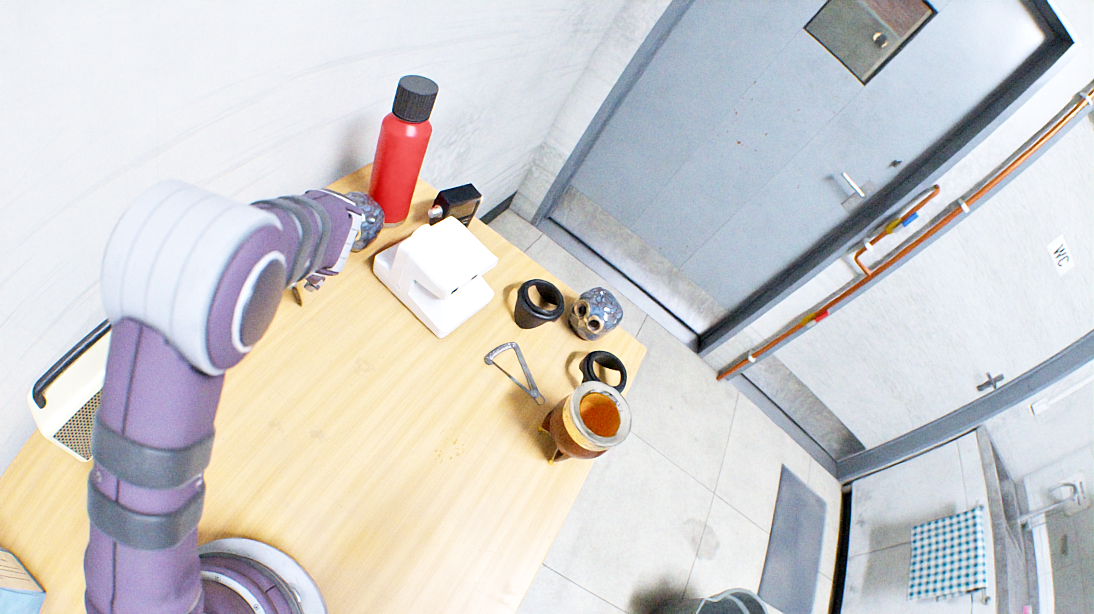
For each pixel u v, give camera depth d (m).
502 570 0.468
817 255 1.454
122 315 0.091
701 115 1.341
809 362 1.831
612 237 1.874
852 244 1.286
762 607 1.108
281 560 0.330
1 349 0.186
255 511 0.372
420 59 0.581
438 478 0.487
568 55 1.078
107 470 0.089
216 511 0.351
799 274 1.506
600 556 1.292
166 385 0.099
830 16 3.643
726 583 1.449
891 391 1.695
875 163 1.147
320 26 0.361
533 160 1.640
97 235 0.267
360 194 0.524
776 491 1.803
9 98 0.090
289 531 0.381
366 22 0.418
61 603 0.203
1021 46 0.567
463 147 0.998
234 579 0.231
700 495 1.589
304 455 0.425
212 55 0.266
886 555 1.511
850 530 1.803
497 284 0.664
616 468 1.476
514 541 0.491
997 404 1.327
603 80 1.296
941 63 0.794
